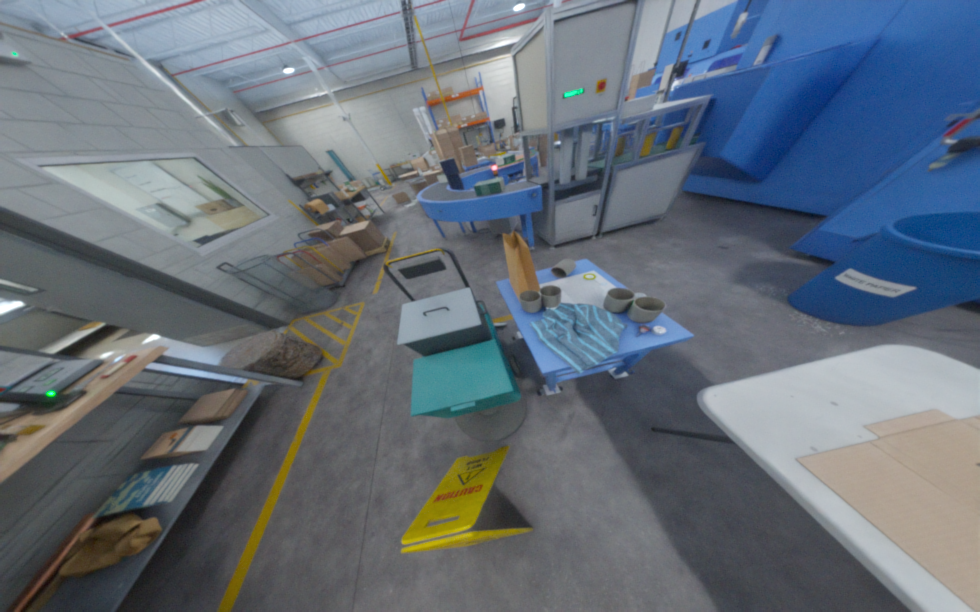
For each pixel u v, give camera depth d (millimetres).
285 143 9950
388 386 1523
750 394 526
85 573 884
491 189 2079
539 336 723
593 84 1388
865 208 1279
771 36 1722
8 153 1275
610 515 841
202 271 1911
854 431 441
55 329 3135
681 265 1867
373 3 6130
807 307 1278
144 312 1885
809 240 1544
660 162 1924
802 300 1295
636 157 1828
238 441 1430
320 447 1285
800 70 1443
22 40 1507
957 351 1013
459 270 1153
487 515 912
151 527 934
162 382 1444
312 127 9691
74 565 877
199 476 1112
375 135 10358
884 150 1526
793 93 1552
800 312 1319
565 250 2464
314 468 1201
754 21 5091
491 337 1086
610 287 845
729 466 877
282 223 3004
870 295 1041
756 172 2068
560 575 757
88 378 964
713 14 5186
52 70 1580
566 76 1330
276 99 8802
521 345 1560
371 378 1609
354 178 11528
